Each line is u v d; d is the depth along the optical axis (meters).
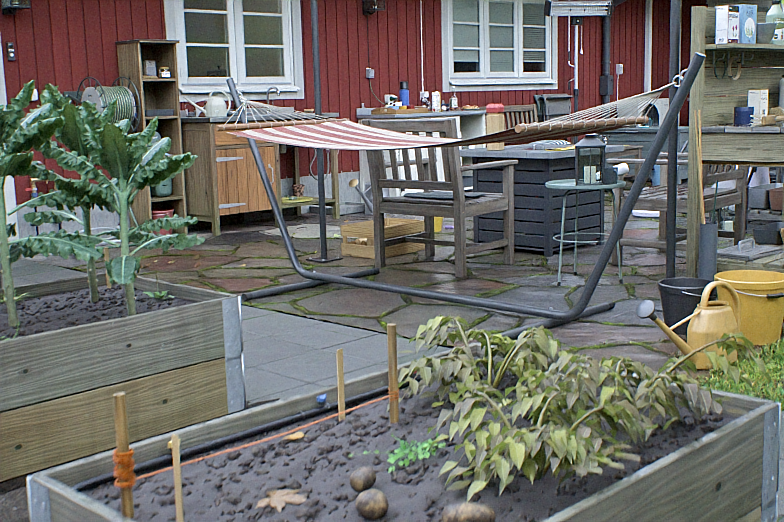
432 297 4.827
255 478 1.783
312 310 4.867
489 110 6.357
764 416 1.957
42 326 3.094
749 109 4.438
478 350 2.531
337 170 8.482
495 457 1.618
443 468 1.756
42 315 3.226
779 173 7.767
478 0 10.502
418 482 1.750
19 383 2.750
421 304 4.931
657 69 13.143
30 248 3.268
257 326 4.549
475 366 2.264
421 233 6.310
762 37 4.486
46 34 7.162
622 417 1.757
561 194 6.285
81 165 3.072
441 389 2.180
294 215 8.887
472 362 2.265
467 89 10.459
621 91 12.571
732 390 3.358
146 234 3.419
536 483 1.736
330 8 9.029
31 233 7.226
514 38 10.969
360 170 9.453
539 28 11.333
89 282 3.455
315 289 5.401
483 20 10.573
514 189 6.373
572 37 11.715
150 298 3.491
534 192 6.265
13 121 3.078
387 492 1.718
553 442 1.591
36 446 2.804
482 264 6.042
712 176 5.572
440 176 9.551
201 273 5.986
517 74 11.069
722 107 4.523
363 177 9.444
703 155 4.343
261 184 7.922
